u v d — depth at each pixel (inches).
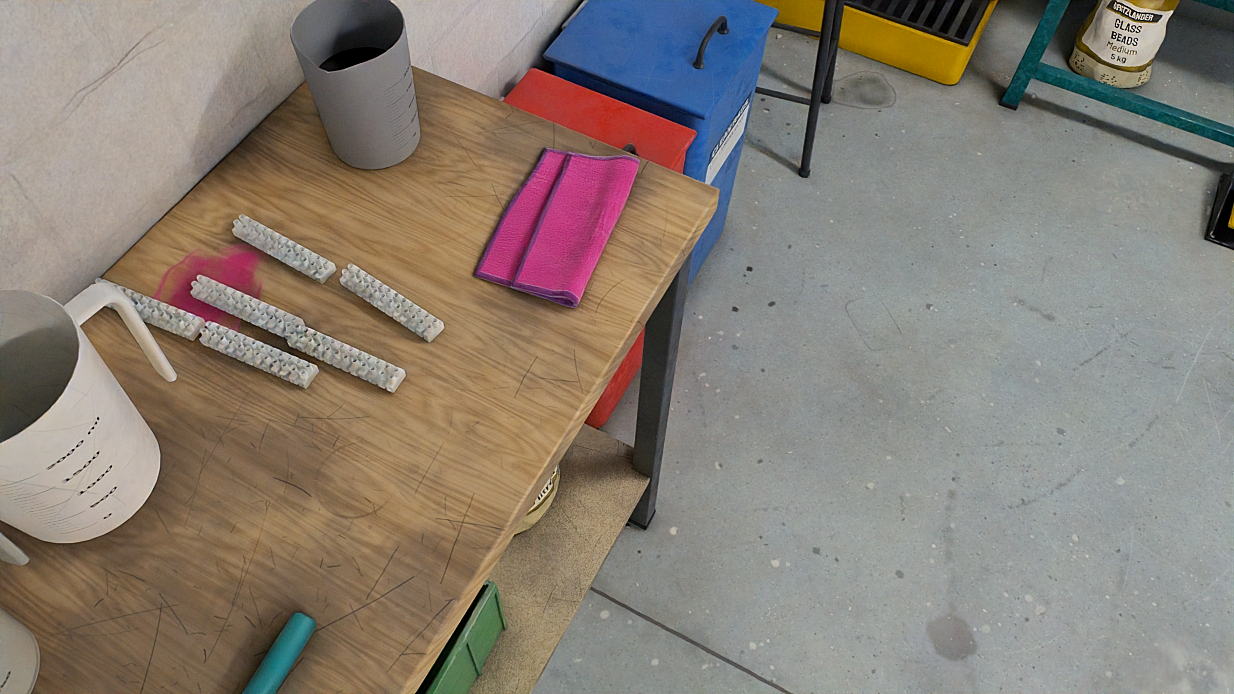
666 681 63.47
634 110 60.33
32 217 33.83
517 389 35.35
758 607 66.32
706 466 72.06
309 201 40.01
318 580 31.27
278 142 41.79
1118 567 68.53
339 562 31.62
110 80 34.41
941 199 87.16
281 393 35.01
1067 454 73.35
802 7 96.39
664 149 58.56
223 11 37.92
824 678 63.82
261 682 28.67
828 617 66.06
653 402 53.95
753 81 68.92
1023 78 90.65
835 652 64.77
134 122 36.19
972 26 92.52
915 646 65.12
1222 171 89.92
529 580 58.08
